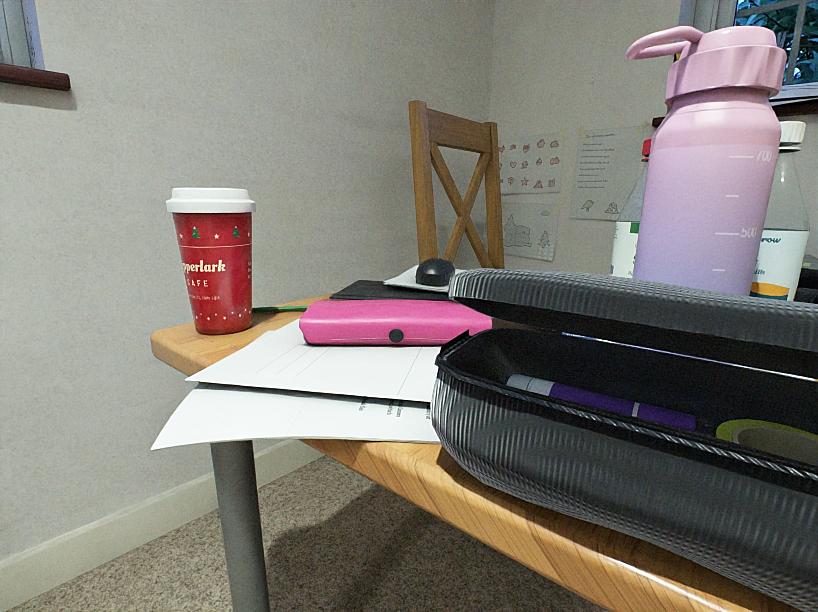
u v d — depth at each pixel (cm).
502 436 19.0
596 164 139.0
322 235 117.7
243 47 93.1
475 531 21.5
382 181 130.1
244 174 98.6
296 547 95.4
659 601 16.2
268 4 95.3
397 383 32.3
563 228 150.8
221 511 51.7
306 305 59.6
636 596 16.7
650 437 15.6
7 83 67.0
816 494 13.0
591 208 142.4
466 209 121.1
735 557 14.5
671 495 15.2
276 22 97.4
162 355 44.4
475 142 122.4
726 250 25.0
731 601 15.3
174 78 84.5
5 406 74.2
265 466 115.7
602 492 16.5
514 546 20.1
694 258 25.7
